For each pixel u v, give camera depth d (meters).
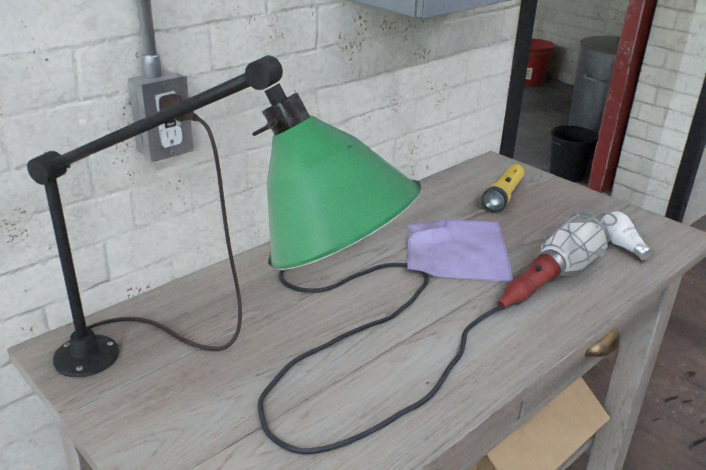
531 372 1.023
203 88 1.104
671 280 1.272
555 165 3.401
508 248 1.327
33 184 0.976
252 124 1.199
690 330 2.418
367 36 1.304
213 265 1.247
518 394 0.985
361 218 0.642
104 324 1.093
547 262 1.186
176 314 1.120
